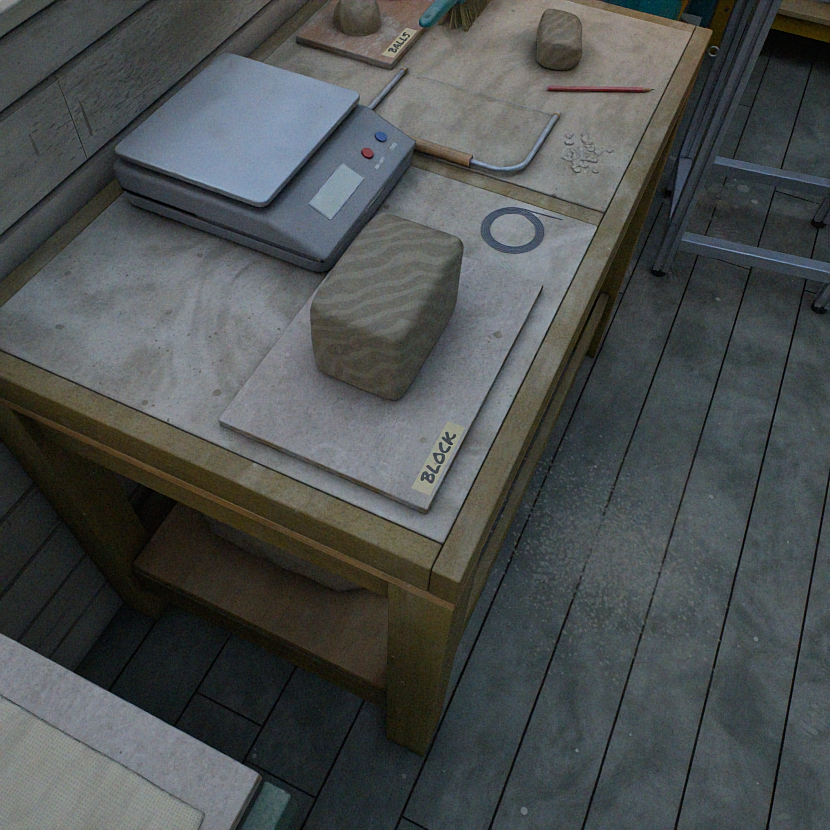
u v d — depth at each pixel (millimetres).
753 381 1886
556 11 1206
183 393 831
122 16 946
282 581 1304
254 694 1427
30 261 940
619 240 1039
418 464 774
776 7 1481
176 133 952
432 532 745
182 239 967
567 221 1007
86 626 1411
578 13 1310
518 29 1275
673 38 1273
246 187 898
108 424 808
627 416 1814
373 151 1000
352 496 765
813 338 1972
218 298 911
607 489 1699
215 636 1486
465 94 1164
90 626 1425
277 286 925
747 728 1418
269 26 1240
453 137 1103
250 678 1443
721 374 1895
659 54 1244
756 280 2086
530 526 1642
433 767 1364
